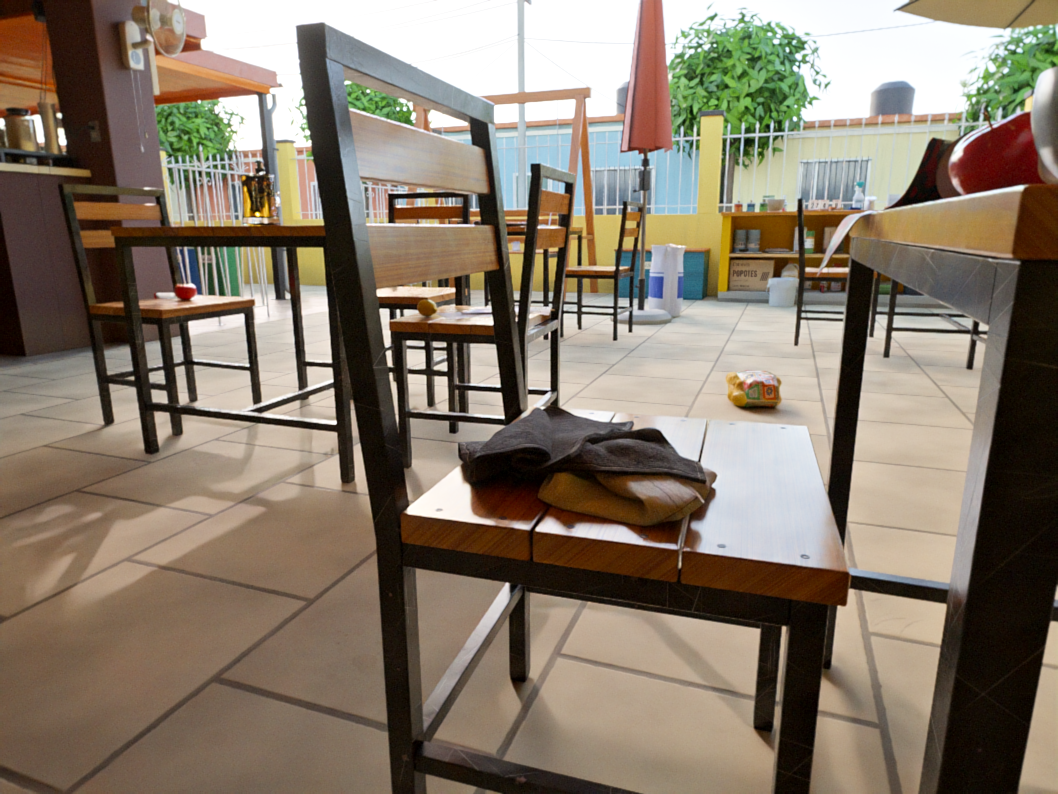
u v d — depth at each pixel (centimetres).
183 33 424.3
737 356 380.0
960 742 31.1
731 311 584.6
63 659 114.5
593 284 728.5
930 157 69.4
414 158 71.0
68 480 197.1
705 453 78.4
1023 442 27.6
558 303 218.1
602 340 437.5
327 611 128.4
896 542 154.9
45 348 403.5
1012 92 1276.2
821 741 95.1
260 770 90.6
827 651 109.7
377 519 63.8
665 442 80.7
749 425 89.4
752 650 115.7
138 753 93.7
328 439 234.1
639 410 268.6
